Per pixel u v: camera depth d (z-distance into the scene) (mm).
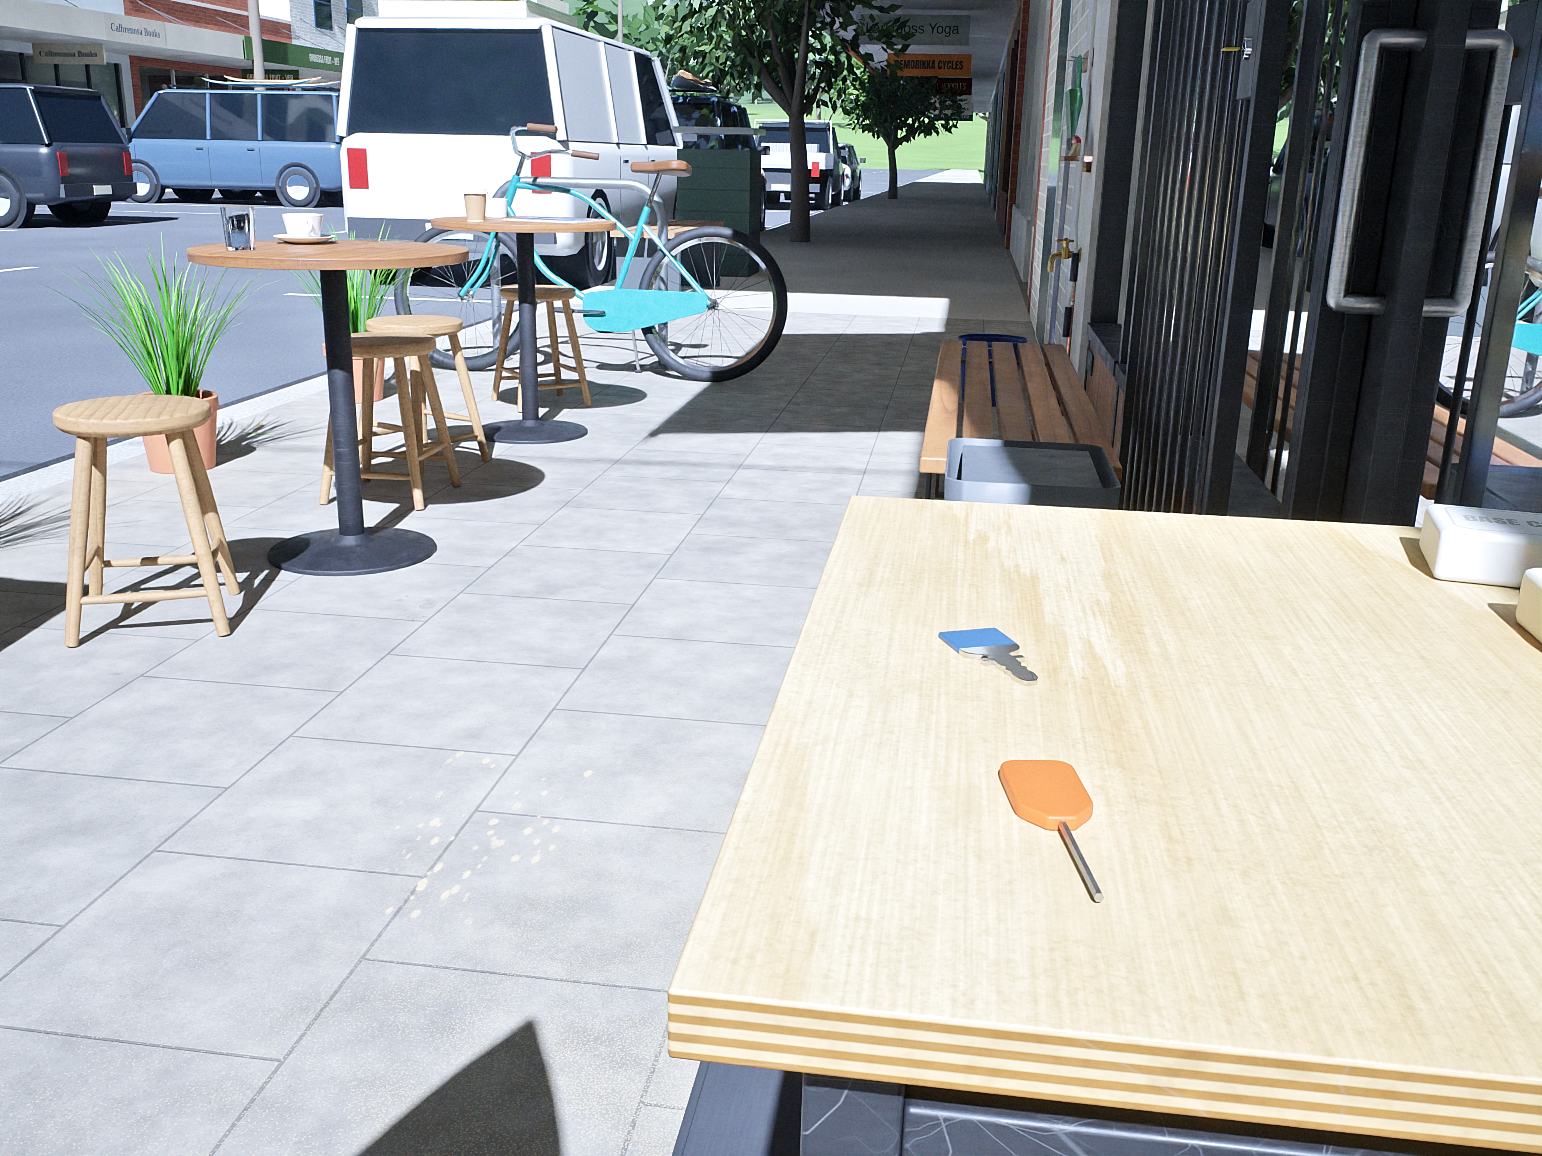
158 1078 1435
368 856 1896
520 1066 1468
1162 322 2457
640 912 1772
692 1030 295
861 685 465
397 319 4143
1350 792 393
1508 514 620
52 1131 1353
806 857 350
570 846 1937
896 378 6136
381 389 5304
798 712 441
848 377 6132
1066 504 1988
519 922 1743
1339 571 610
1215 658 498
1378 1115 277
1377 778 403
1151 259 2621
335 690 2472
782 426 4985
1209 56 2133
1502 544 585
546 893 1812
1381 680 480
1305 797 390
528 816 2021
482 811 2033
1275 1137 319
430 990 1597
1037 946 313
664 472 4223
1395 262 1589
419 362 3813
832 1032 290
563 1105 1409
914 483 4154
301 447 4458
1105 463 2185
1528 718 450
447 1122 1381
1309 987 299
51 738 2246
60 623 2782
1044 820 366
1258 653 504
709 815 2037
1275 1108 280
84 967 1625
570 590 3067
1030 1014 288
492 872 1862
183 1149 1334
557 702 2442
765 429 4923
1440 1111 275
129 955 1651
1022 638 515
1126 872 346
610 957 1671
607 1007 1573
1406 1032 284
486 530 3535
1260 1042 280
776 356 6726
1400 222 1579
